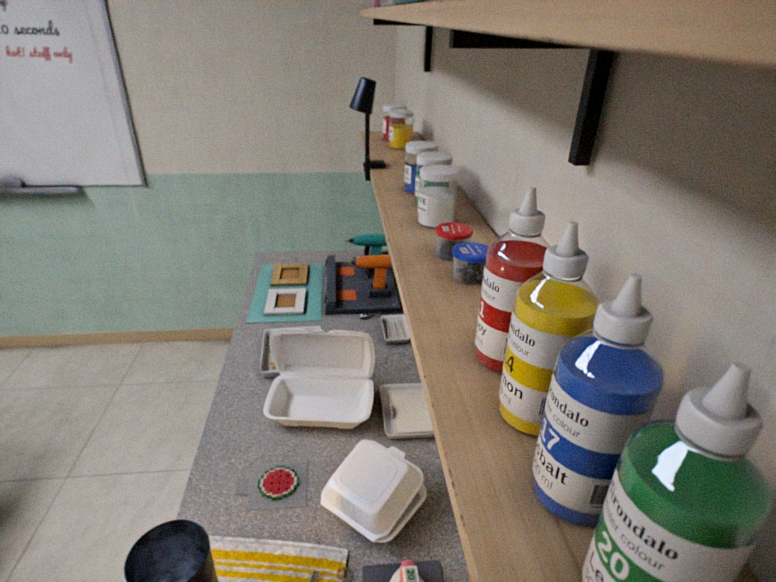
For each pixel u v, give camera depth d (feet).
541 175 2.395
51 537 6.158
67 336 9.542
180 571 2.415
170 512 6.465
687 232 1.417
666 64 1.488
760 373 1.190
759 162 1.175
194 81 7.614
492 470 1.456
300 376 3.969
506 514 1.329
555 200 2.251
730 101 1.255
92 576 5.741
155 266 9.018
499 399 1.662
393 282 5.554
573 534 1.281
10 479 6.907
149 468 7.080
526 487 1.405
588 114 1.805
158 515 6.426
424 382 1.822
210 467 3.364
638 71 1.622
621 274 1.748
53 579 5.711
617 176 1.755
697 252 1.380
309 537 2.925
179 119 7.856
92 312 9.362
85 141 7.861
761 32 0.358
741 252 1.233
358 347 3.801
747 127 1.206
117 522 6.337
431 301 2.308
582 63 1.979
